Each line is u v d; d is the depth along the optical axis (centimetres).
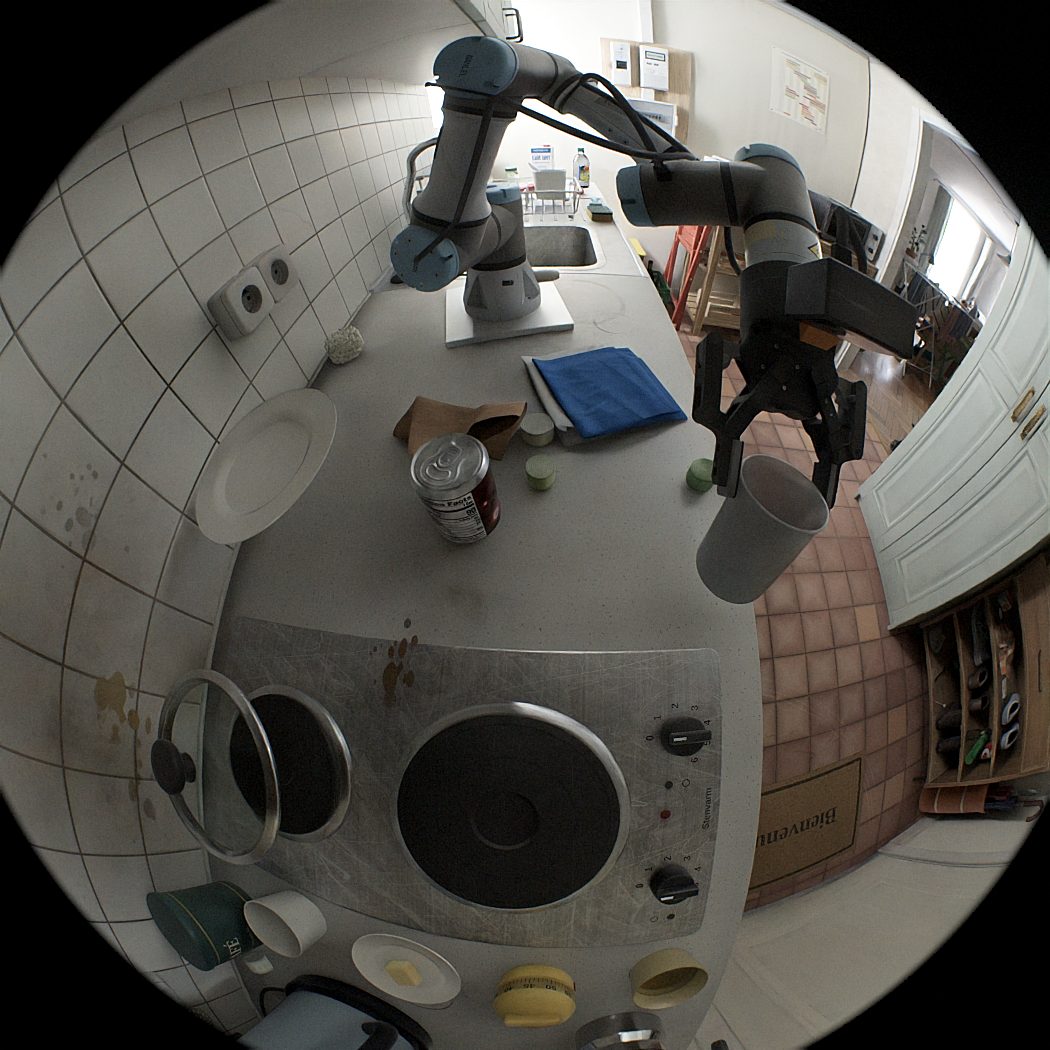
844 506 130.6
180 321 22.8
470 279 46.9
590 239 73.2
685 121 92.4
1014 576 38.5
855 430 18.2
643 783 24.0
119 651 17.9
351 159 41.5
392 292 62.8
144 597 22.3
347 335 50.0
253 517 27.3
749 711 25.9
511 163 133.0
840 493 133.8
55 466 10.9
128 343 16.7
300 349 46.5
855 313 10.0
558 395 41.1
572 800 23.0
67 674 10.6
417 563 34.7
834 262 9.1
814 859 65.5
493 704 27.6
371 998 11.2
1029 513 28.0
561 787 23.6
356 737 27.0
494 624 31.6
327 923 17.2
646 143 15.3
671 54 51.3
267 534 37.8
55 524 11.4
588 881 19.5
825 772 82.5
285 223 33.7
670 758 24.8
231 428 35.0
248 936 11.4
